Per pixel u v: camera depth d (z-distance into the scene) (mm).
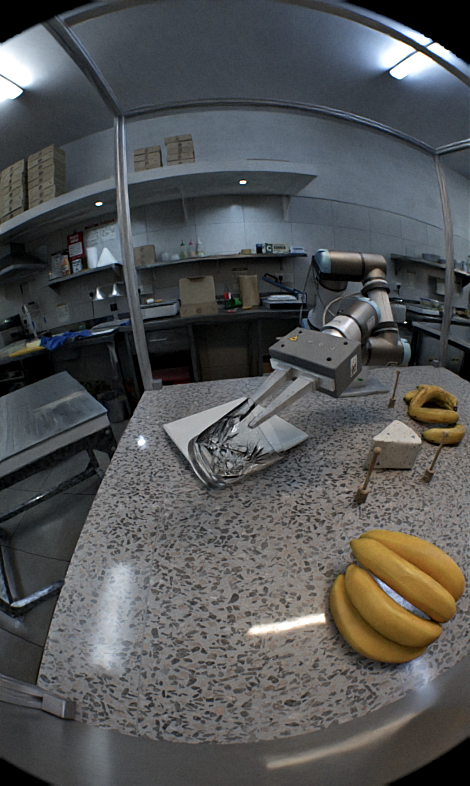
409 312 1989
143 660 180
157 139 1531
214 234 2049
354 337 374
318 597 241
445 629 136
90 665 162
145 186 1447
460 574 145
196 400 758
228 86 987
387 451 404
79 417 786
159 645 200
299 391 333
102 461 1818
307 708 114
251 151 1638
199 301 1998
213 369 2650
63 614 219
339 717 92
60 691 115
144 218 1938
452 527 266
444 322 781
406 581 166
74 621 213
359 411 619
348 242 2064
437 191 1609
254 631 214
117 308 2318
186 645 202
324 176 1738
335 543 309
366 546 231
